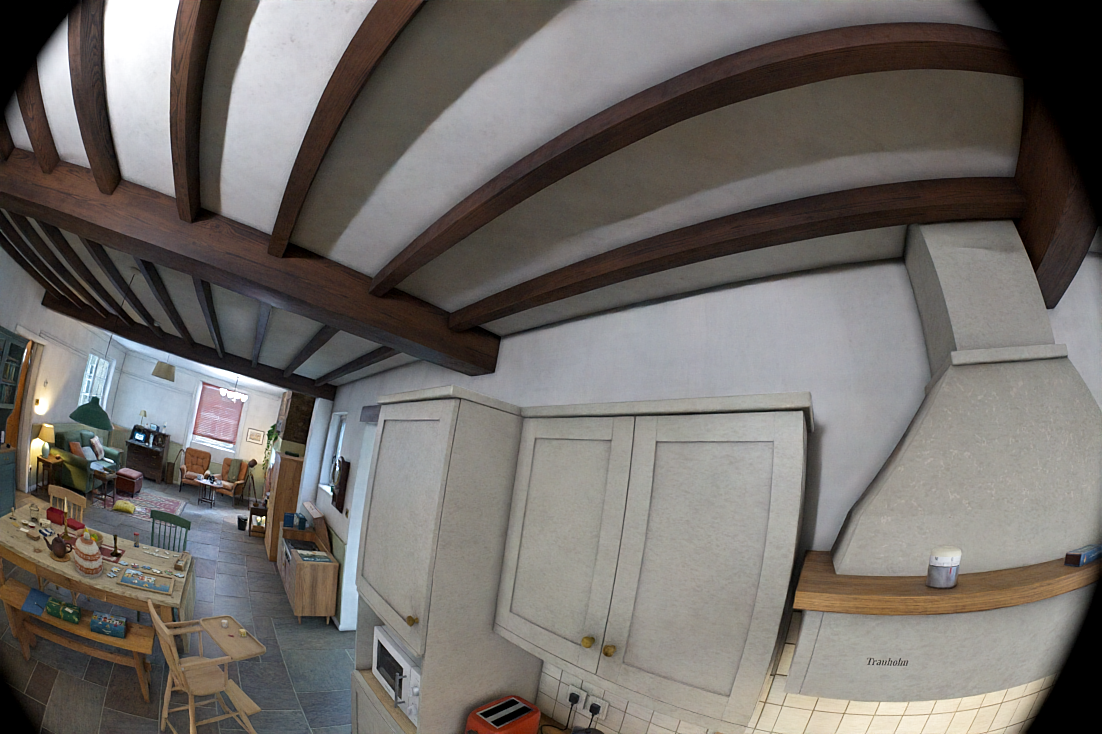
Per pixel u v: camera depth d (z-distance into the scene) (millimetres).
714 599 645
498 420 1143
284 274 1177
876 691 236
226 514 5083
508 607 1042
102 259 1019
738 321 1063
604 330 1477
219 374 5610
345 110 537
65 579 590
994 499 242
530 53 475
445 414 1050
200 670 933
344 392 4159
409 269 1217
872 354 717
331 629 2763
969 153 220
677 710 587
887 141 370
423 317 1647
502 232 1079
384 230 1112
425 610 902
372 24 345
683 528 751
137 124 400
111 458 3507
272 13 295
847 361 774
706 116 537
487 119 651
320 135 597
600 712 970
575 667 813
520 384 1771
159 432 5130
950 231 385
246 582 2996
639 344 1335
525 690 1144
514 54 480
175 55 238
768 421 667
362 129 672
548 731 1008
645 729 845
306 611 2678
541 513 1066
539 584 995
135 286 1560
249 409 6992
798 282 923
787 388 902
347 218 1044
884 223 515
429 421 1127
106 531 2079
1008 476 224
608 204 882
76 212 440
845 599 328
